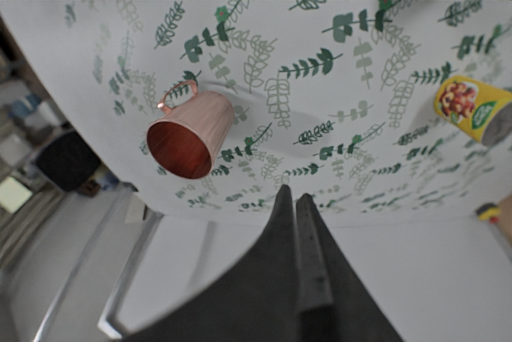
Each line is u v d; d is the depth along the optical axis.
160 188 0.486
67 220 1.470
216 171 0.365
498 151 0.144
